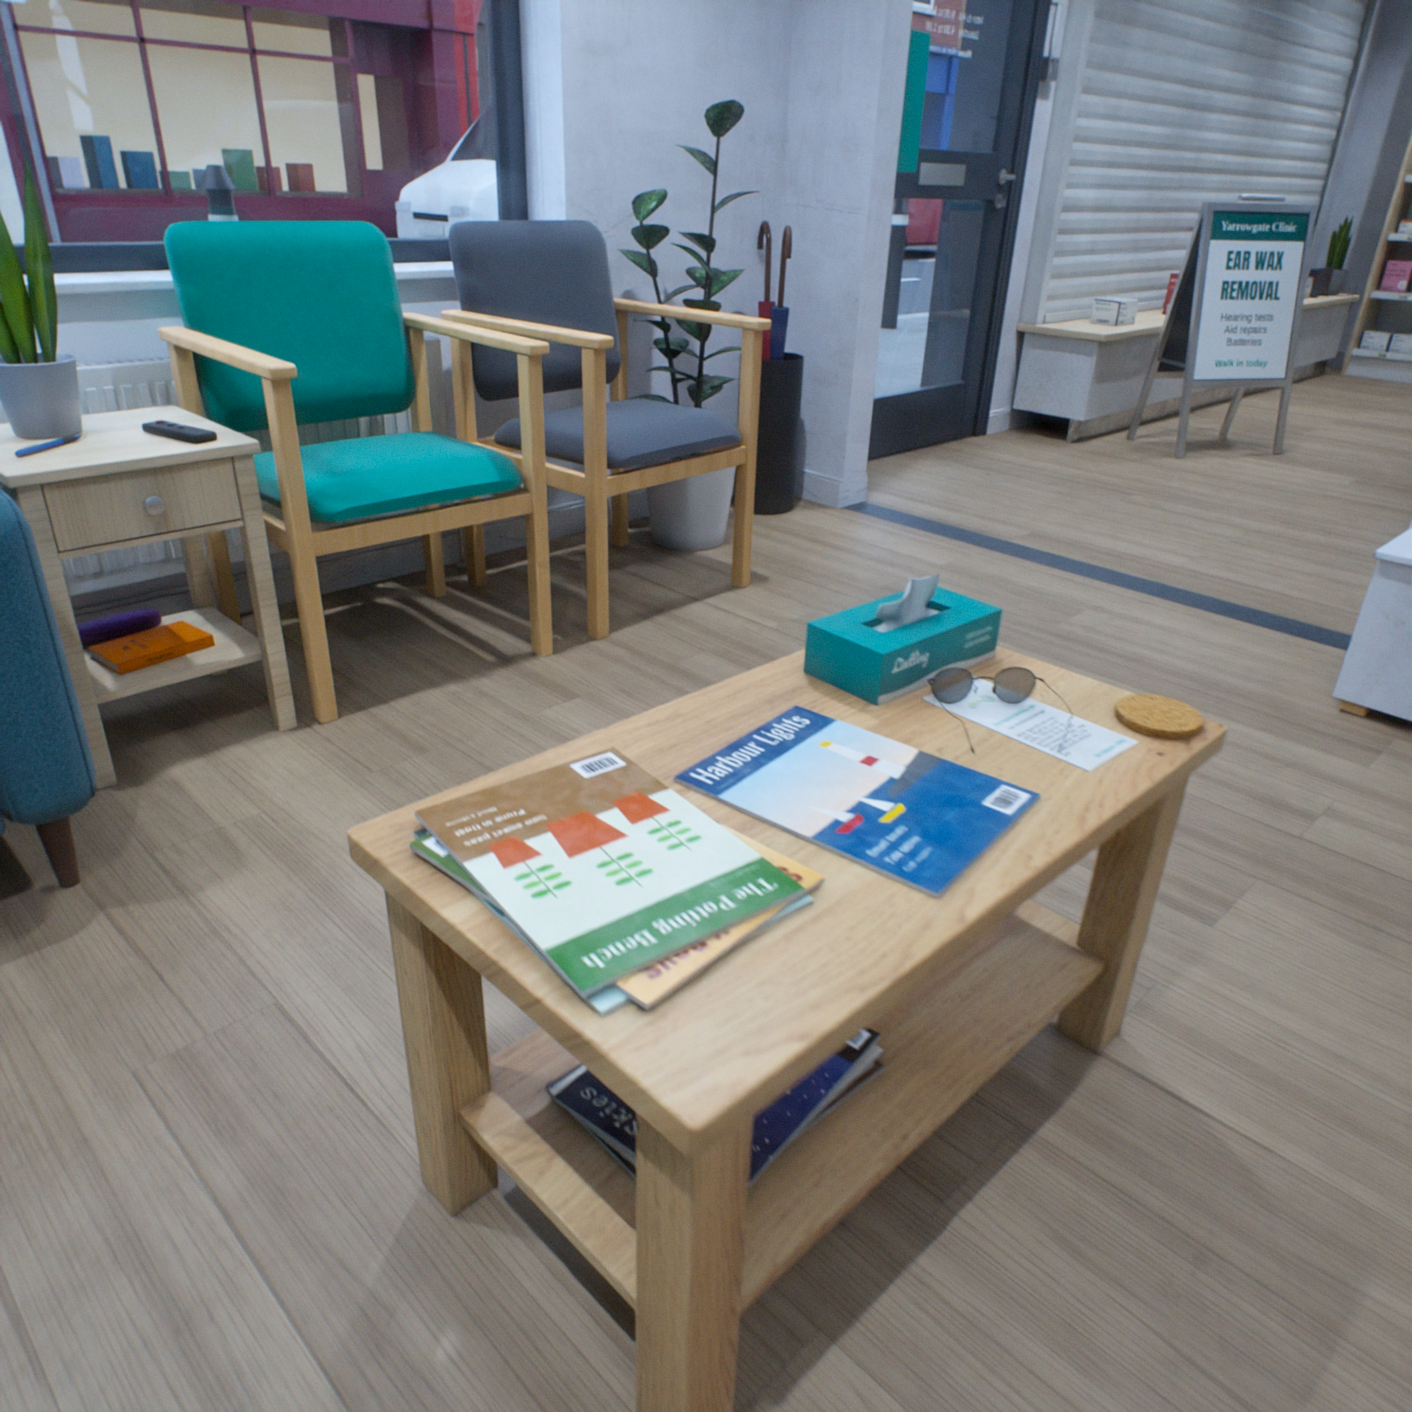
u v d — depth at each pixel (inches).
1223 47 191.33
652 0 109.13
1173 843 69.81
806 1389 37.68
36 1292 40.08
